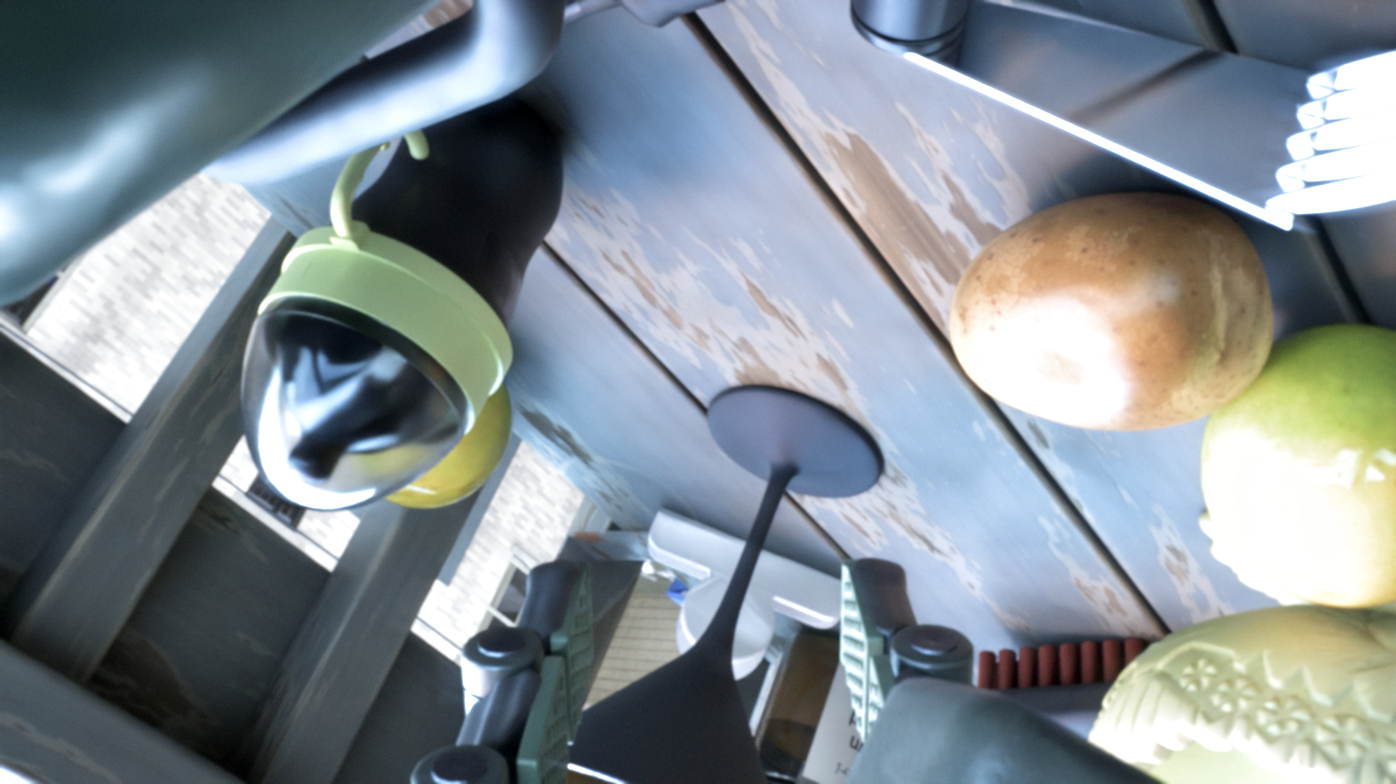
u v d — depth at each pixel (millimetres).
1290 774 467
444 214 396
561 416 611
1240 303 336
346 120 223
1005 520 536
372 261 379
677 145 424
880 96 374
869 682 261
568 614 268
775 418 524
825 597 630
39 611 520
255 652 623
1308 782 466
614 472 638
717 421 548
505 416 568
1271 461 347
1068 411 358
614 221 471
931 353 463
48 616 522
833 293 457
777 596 625
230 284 619
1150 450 460
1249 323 338
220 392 584
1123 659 582
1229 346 338
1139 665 411
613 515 680
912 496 549
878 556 604
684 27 381
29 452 558
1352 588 346
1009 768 83
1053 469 493
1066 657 585
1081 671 591
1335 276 368
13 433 555
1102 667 586
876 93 373
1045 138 363
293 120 232
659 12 345
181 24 67
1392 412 334
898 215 411
